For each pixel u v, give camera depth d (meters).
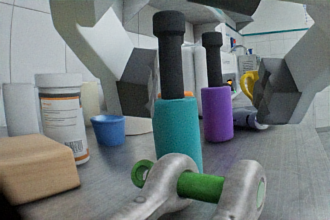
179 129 0.210
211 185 0.142
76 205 0.136
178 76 0.229
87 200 0.150
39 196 0.124
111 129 0.329
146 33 1.035
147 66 0.069
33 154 0.138
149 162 0.177
